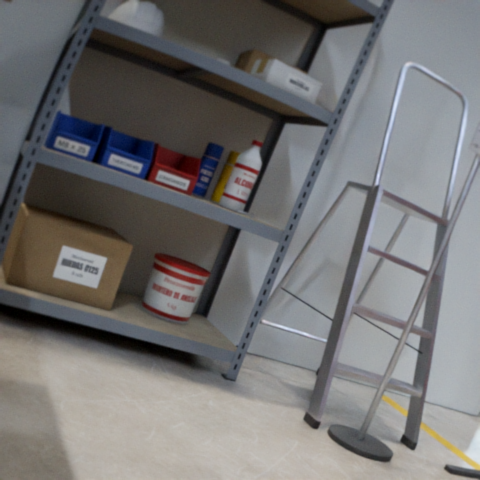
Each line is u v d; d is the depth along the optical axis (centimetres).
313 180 210.2
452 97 271.8
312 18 229.9
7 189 207.4
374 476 188.7
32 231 183.7
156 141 226.4
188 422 170.7
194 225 245.7
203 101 227.8
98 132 190.5
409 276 297.9
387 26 245.5
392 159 271.3
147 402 172.2
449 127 277.1
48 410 140.4
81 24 158.6
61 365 171.0
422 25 251.6
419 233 291.5
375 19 195.9
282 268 268.9
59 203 219.4
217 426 176.8
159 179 197.2
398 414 278.5
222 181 225.4
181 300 223.1
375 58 249.4
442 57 261.8
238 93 226.6
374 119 260.4
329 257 276.4
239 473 152.4
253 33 224.5
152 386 186.2
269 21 225.0
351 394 279.2
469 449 268.8
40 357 169.8
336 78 246.1
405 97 262.3
